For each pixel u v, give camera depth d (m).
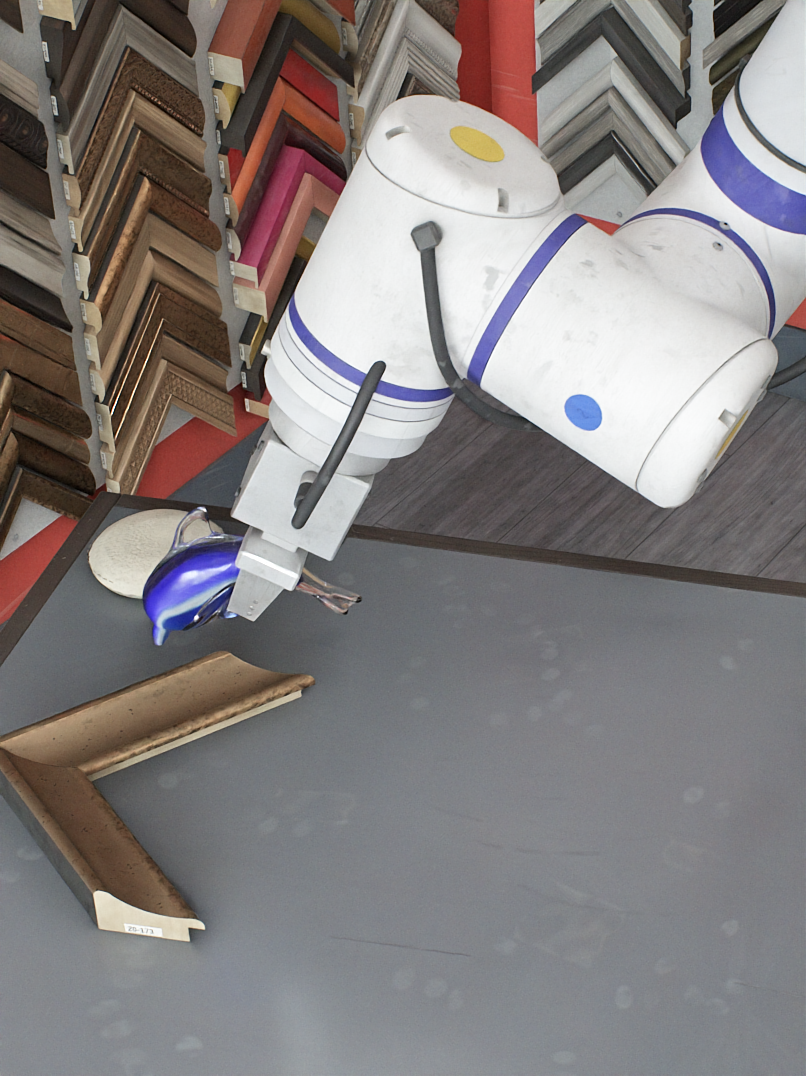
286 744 1.560
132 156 2.845
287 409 1.330
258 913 1.438
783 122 1.271
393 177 1.248
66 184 2.796
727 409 1.233
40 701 1.609
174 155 2.908
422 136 1.255
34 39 2.695
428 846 1.477
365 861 1.469
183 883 1.462
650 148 3.359
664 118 3.348
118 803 1.523
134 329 2.956
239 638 1.652
